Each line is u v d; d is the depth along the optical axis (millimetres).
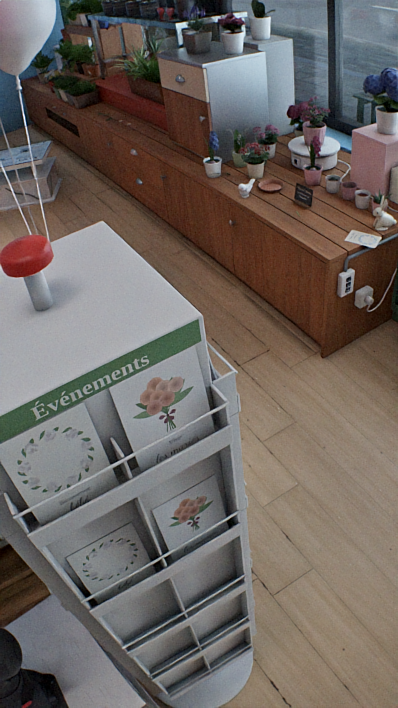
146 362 556
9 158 4240
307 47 7825
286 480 2190
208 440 635
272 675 1615
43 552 593
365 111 5284
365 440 2288
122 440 606
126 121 3882
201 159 3165
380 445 2259
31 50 1255
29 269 539
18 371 530
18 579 1653
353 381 2545
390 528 1968
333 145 2878
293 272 2560
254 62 2787
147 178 3619
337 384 2542
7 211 4311
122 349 537
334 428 2356
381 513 2021
